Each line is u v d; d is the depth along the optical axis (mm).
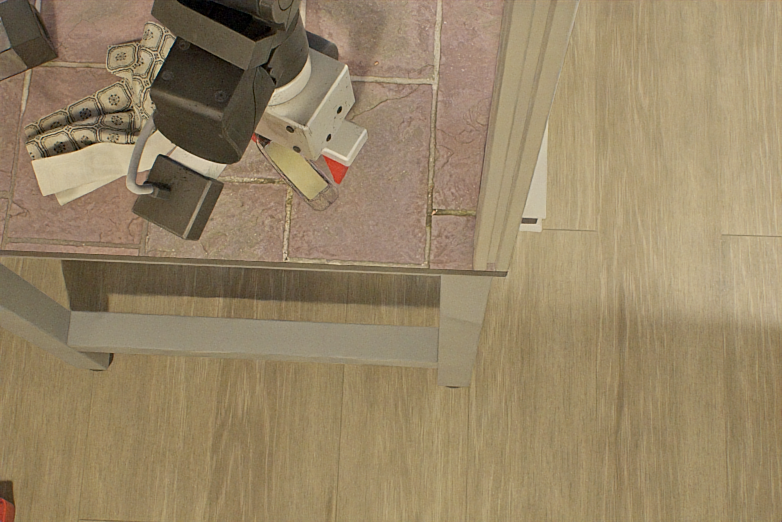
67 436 1710
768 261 1745
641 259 1751
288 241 987
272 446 1698
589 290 1742
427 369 1720
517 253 1759
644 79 1822
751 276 1740
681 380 1705
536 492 1671
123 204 999
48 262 1777
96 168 989
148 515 1679
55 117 1019
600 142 1799
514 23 528
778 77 1817
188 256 986
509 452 1686
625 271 1747
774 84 1814
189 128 690
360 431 1700
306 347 1506
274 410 1711
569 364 1715
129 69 1016
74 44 1037
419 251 981
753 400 1695
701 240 1756
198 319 1519
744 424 1687
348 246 984
